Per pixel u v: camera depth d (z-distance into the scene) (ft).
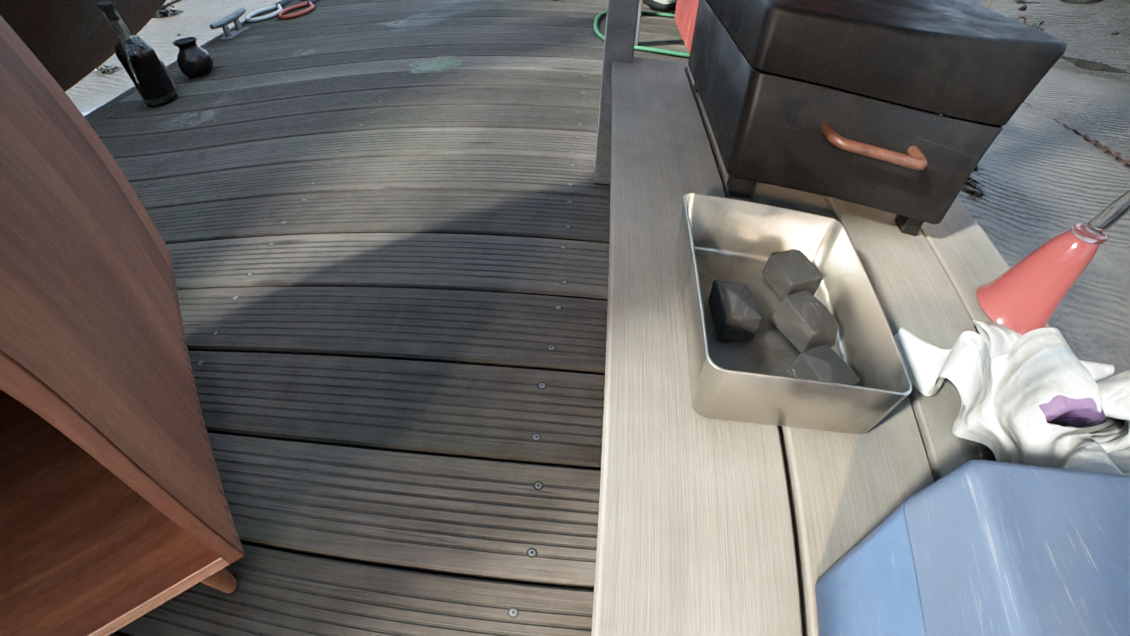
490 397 2.250
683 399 1.198
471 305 2.545
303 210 3.045
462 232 2.889
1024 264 1.314
